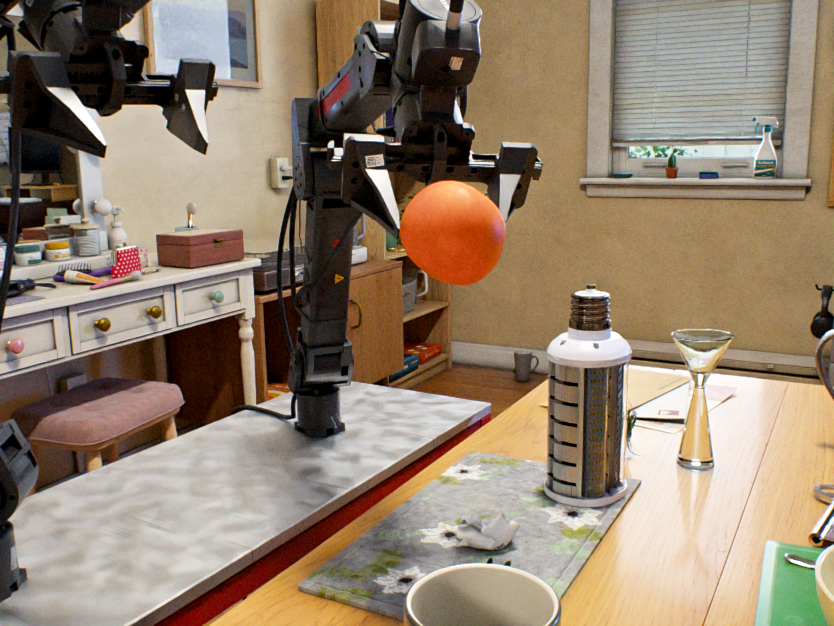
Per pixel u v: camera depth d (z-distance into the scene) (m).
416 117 0.657
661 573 0.639
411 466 1.074
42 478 2.420
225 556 0.800
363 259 3.263
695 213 3.476
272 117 3.211
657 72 3.467
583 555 0.663
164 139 2.732
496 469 0.844
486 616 0.459
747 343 3.470
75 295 1.899
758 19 3.245
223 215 3.013
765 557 0.648
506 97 3.784
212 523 0.871
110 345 2.028
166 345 2.817
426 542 0.690
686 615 0.581
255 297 2.570
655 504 0.763
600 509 0.746
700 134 3.429
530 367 3.806
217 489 0.959
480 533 0.676
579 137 3.655
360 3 3.241
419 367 3.799
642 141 3.538
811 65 3.147
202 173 2.901
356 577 0.636
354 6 3.257
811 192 3.246
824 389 1.103
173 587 0.744
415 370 3.749
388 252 3.566
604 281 3.721
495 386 3.738
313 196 0.967
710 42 3.345
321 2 3.326
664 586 0.620
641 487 0.801
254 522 0.872
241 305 2.438
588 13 3.536
